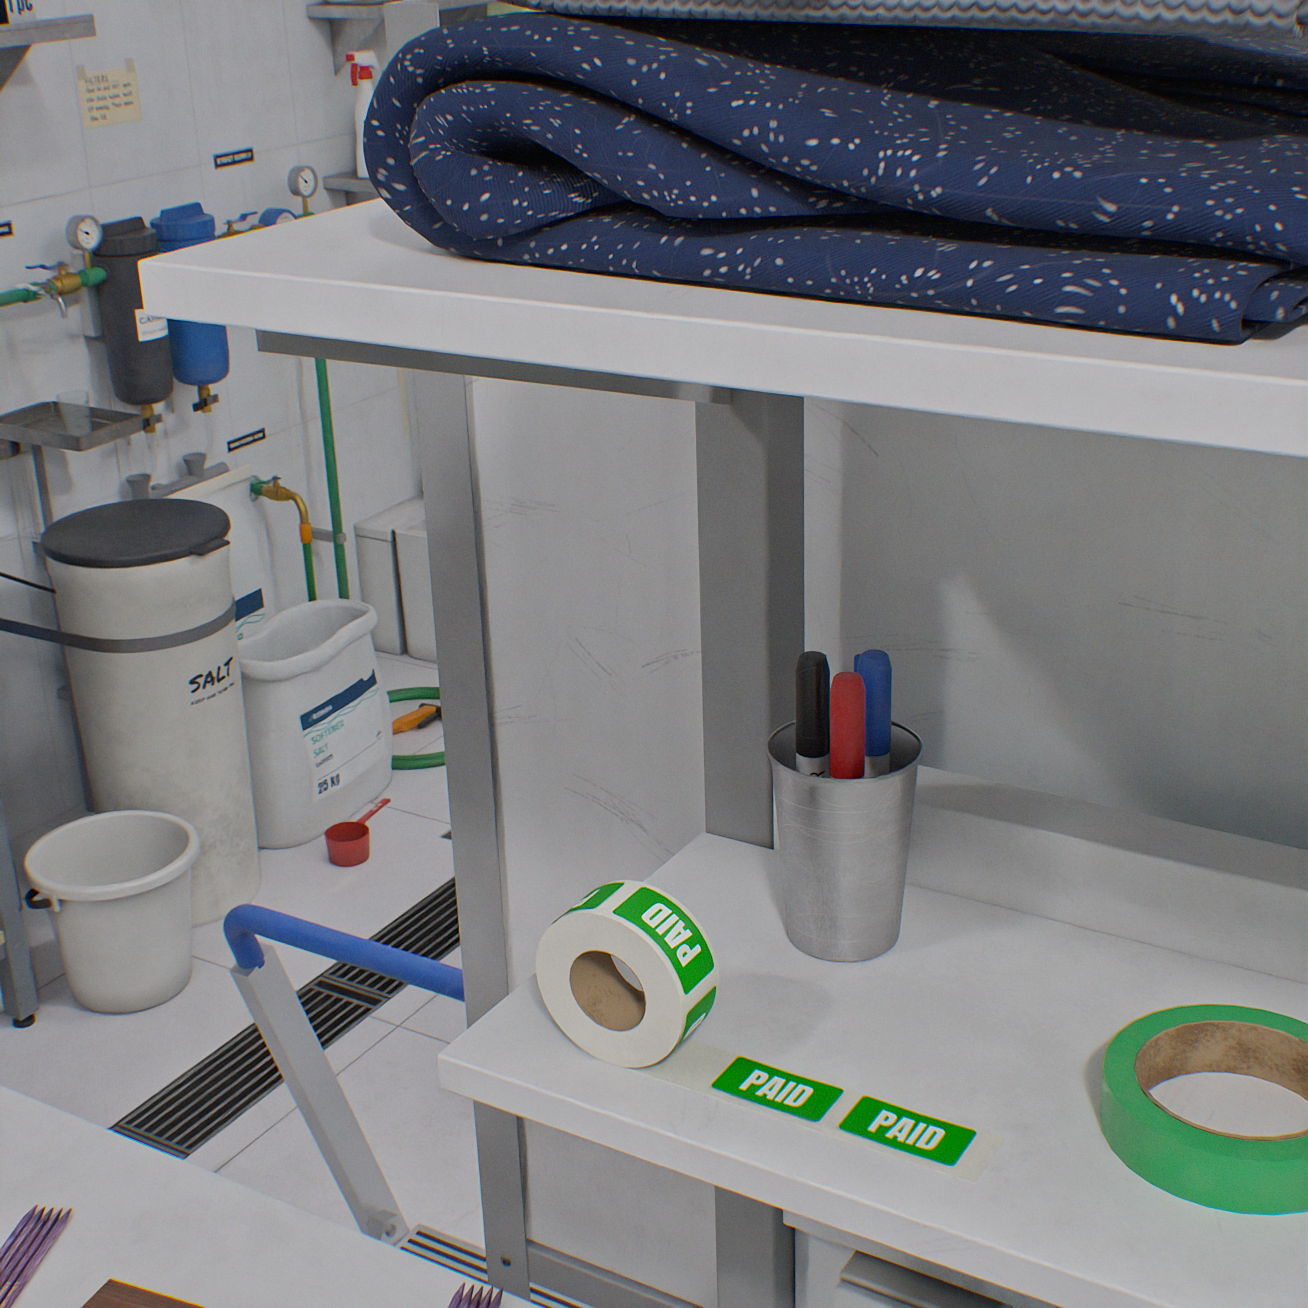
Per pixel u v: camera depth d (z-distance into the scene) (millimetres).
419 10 1034
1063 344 468
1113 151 494
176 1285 1320
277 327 584
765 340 498
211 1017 3220
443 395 1116
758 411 905
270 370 4229
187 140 3903
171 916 3208
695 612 1084
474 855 1234
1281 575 901
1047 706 989
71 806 3947
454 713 1199
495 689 1183
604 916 791
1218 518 907
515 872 1228
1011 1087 794
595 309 523
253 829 3551
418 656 4609
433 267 579
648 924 791
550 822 1197
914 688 1026
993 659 996
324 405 4252
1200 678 940
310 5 4123
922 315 501
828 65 541
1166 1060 791
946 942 900
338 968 3359
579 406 1076
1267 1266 691
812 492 1017
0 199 3534
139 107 3778
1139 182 466
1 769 3771
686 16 532
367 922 3490
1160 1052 787
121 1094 3027
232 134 4007
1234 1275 687
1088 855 895
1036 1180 739
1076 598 959
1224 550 911
